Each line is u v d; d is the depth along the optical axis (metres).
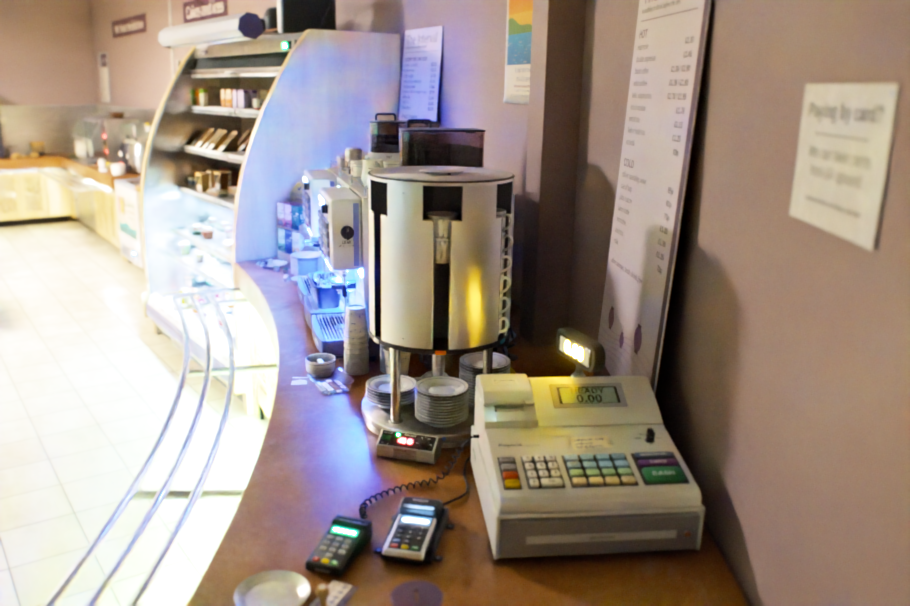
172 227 5.575
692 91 1.719
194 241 5.167
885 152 0.968
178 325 5.007
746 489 1.455
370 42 4.245
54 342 5.448
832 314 1.122
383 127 4.415
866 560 0.979
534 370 2.584
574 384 1.808
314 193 3.029
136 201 7.155
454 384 2.060
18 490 3.445
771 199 1.368
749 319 1.463
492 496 1.562
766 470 1.361
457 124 3.870
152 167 5.396
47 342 5.445
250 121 5.718
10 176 9.546
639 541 1.526
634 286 2.046
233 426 4.176
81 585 2.799
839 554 1.062
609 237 2.413
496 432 1.694
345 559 1.484
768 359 1.368
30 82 9.958
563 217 2.718
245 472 3.681
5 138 9.931
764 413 1.380
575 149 2.662
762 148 1.410
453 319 1.927
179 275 5.684
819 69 1.181
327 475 1.858
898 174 0.940
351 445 2.017
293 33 4.429
